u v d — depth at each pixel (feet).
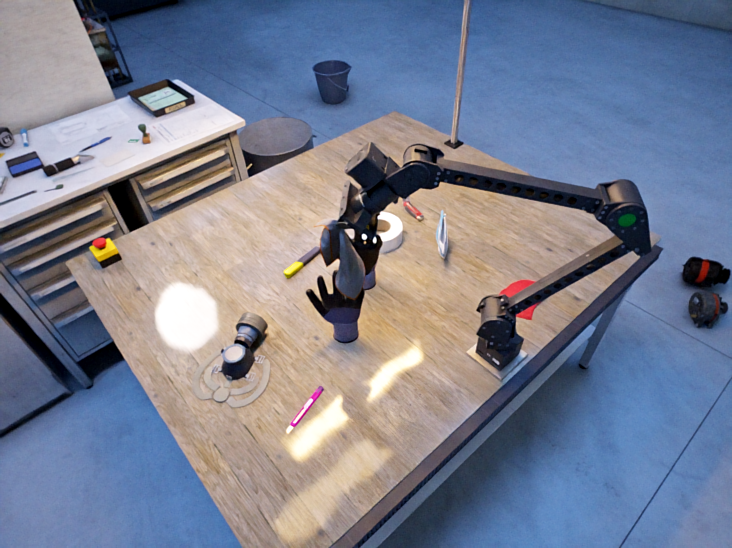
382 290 4.823
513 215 5.574
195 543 5.554
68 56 6.379
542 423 6.413
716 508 5.581
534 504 5.697
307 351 4.332
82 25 6.308
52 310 6.078
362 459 3.607
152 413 6.767
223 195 6.105
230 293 4.883
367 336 4.422
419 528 5.565
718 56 14.452
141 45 17.224
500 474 5.962
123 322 4.669
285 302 4.764
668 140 11.248
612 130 11.675
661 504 5.637
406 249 5.239
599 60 14.615
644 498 5.692
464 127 12.084
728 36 15.510
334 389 4.043
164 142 6.075
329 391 4.031
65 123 6.560
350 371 4.162
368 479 3.500
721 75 13.538
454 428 3.751
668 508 5.603
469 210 5.675
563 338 4.325
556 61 14.698
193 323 4.622
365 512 3.341
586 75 13.911
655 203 9.611
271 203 5.940
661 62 14.323
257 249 5.343
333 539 3.228
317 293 4.832
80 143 6.155
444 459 3.596
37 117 6.497
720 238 8.809
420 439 3.699
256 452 3.681
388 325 4.503
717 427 6.270
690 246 8.694
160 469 6.191
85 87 6.701
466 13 5.494
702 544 5.327
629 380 6.814
